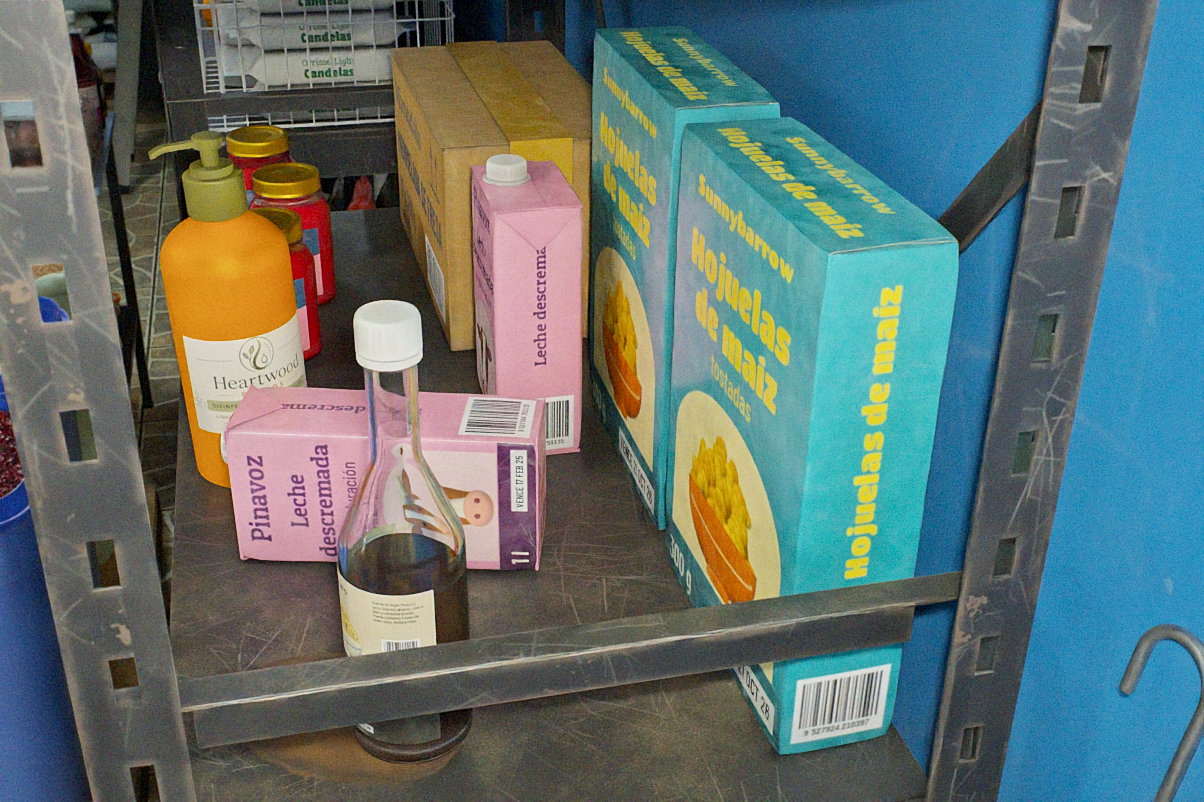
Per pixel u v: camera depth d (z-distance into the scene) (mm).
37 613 1948
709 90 787
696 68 829
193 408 903
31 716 2003
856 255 579
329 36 1567
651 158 806
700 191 715
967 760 621
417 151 1172
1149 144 527
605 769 697
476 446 801
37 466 447
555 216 882
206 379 882
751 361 671
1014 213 628
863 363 605
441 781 688
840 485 632
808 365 607
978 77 647
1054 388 533
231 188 847
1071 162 488
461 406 833
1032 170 487
